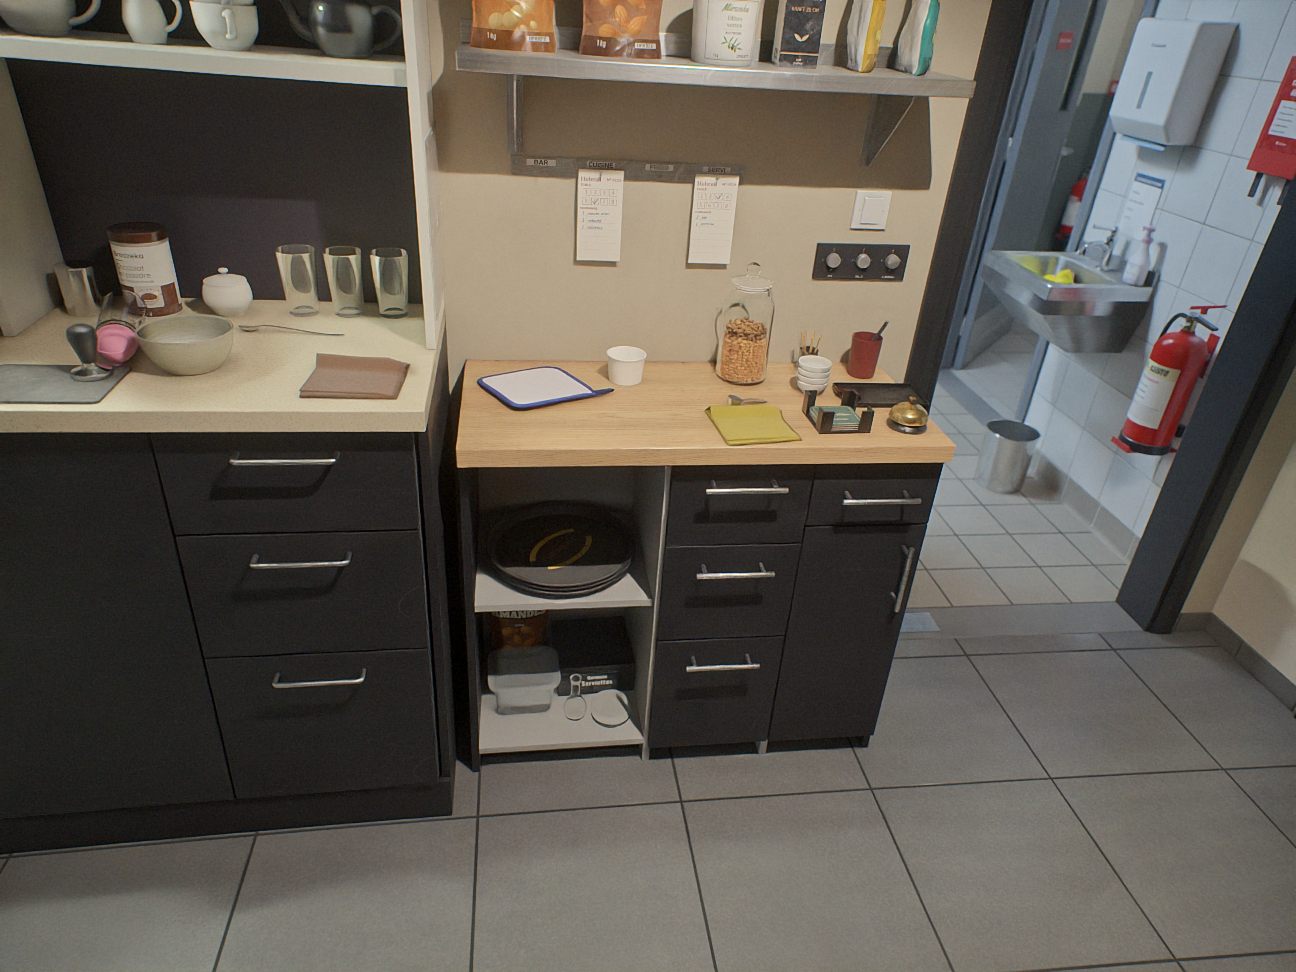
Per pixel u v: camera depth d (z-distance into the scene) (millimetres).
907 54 1710
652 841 1968
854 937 1804
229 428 1433
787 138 1873
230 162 1745
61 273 1686
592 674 2205
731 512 1814
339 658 1722
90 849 1878
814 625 2001
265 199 1787
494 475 2160
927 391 2227
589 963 1719
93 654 1638
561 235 1906
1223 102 2711
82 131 1687
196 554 1564
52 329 1662
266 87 1690
